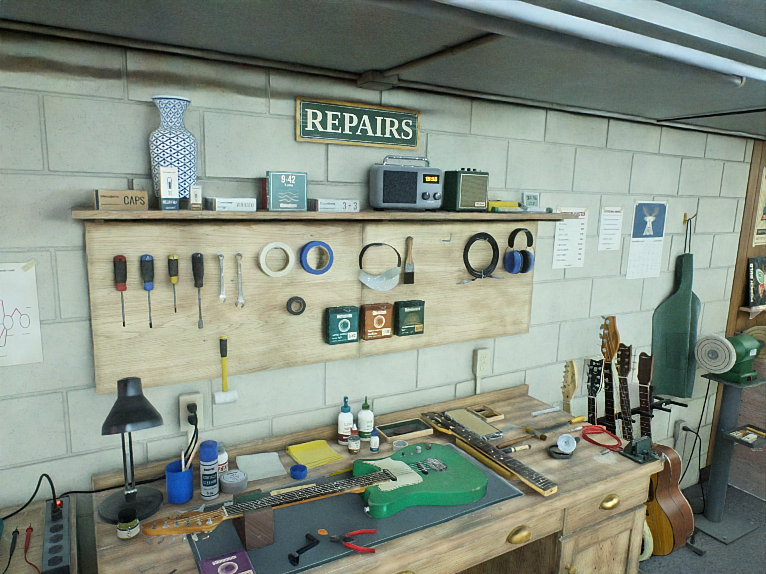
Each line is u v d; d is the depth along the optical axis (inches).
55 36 54.43
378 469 64.76
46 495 61.08
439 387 87.74
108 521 56.69
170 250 62.10
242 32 51.51
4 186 54.27
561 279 98.27
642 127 102.12
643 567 104.59
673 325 115.70
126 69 57.99
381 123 73.74
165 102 56.23
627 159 101.51
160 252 61.59
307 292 71.67
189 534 55.14
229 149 64.73
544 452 75.45
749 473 131.79
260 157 66.76
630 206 104.33
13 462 58.87
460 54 57.27
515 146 87.19
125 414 48.21
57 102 55.31
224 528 56.28
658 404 110.21
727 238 123.84
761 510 125.16
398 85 67.55
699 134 111.65
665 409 107.26
